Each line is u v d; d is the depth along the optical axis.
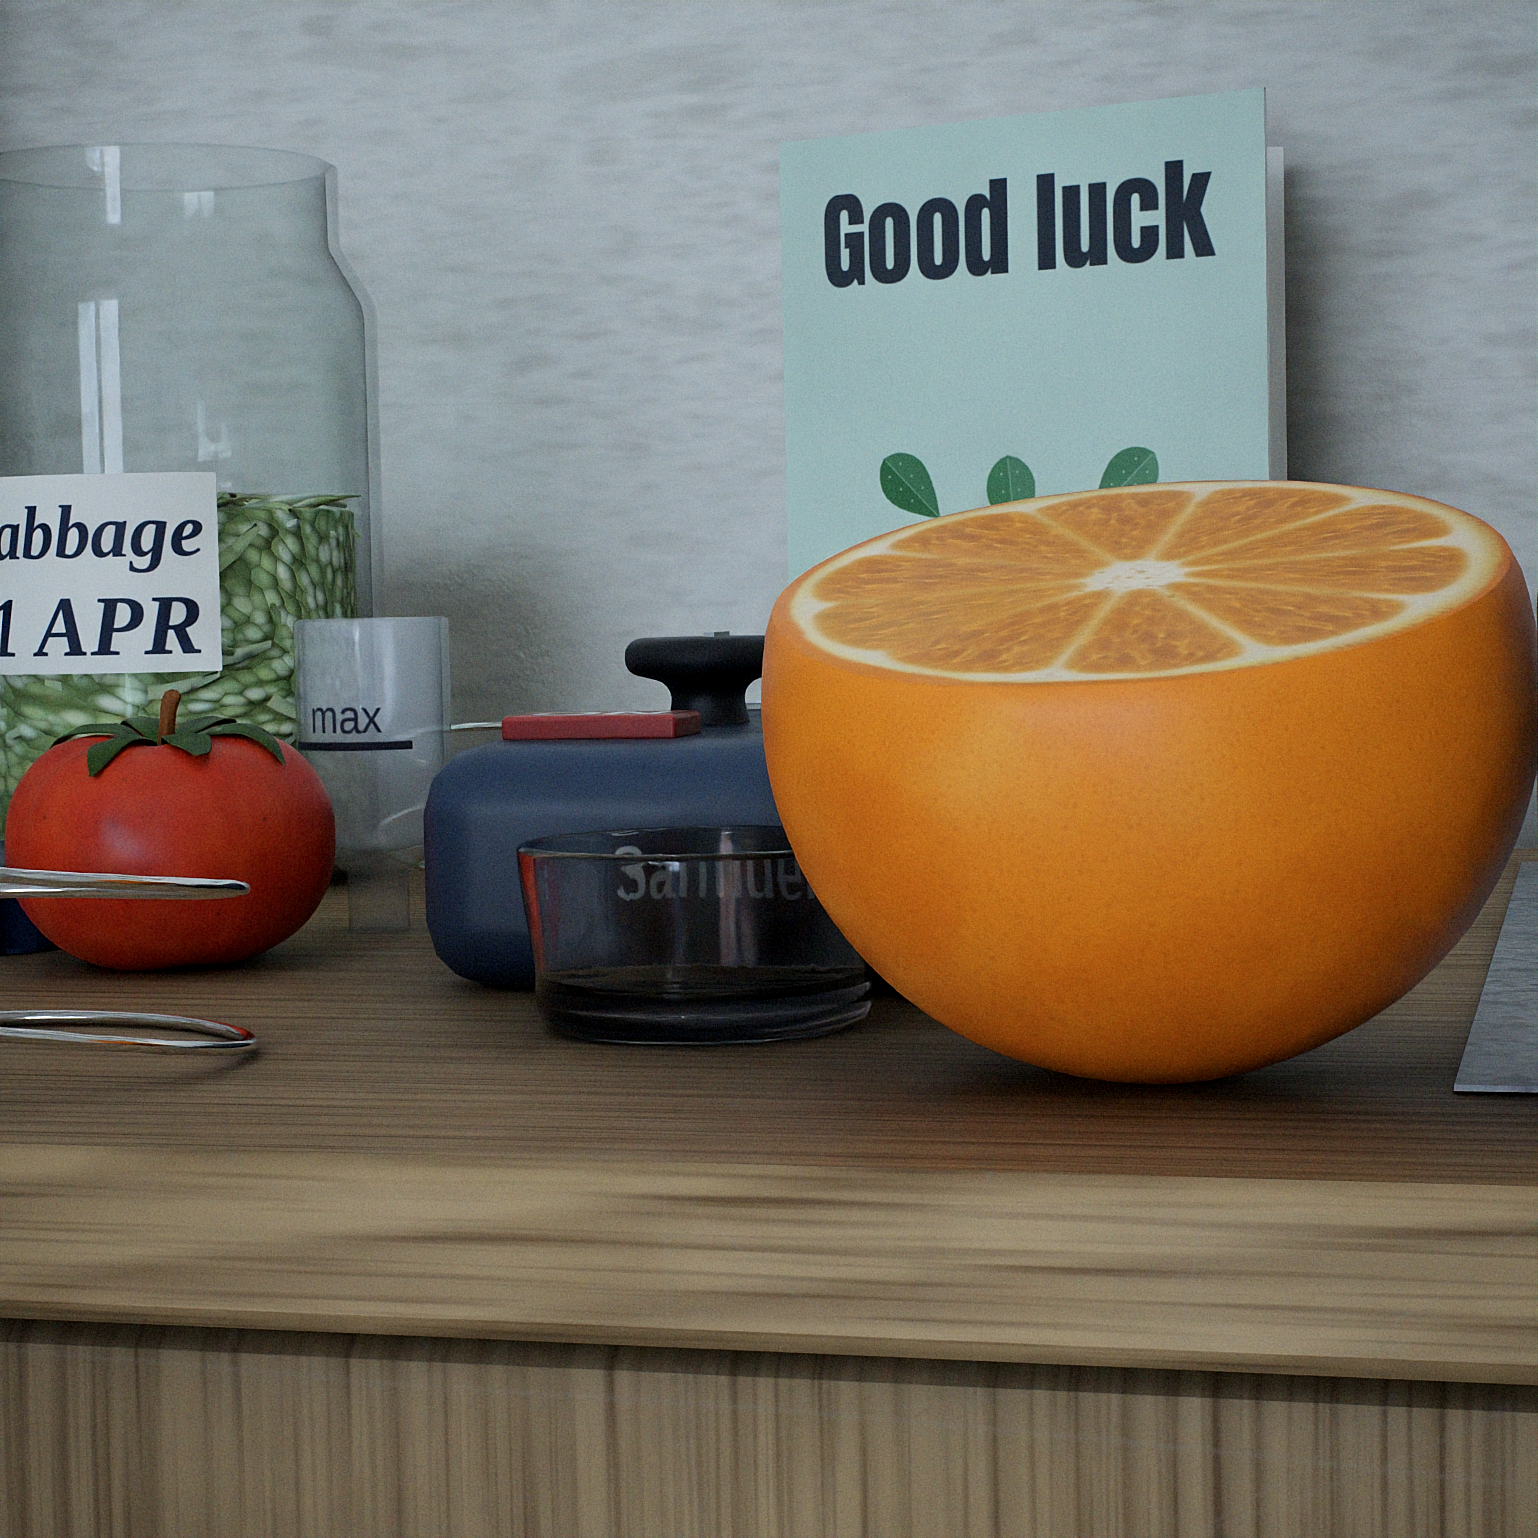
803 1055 0.444
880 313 0.744
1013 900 0.375
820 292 0.753
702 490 0.848
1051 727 0.366
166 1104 0.413
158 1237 0.378
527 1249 0.366
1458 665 0.374
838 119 0.832
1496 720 0.380
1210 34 0.806
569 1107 0.404
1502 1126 0.376
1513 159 0.788
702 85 0.841
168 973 0.558
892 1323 0.355
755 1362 0.374
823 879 0.400
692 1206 0.360
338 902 0.681
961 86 0.823
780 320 0.840
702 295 0.845
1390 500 0.425
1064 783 0.367
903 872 0.383
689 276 0.846
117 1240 0.379
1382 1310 0.341
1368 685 0.367
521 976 0.518
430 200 0.863
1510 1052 0.424
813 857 0.399
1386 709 0.368
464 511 0.866
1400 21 0.793
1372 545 0.406
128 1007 0.512
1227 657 0.369
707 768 0.508
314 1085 0.426
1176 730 0.363
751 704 0.665
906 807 0.378
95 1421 0.395
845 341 0.750
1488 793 0.382
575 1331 0.366
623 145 0.848
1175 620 0.386
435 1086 0.423
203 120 0.879
